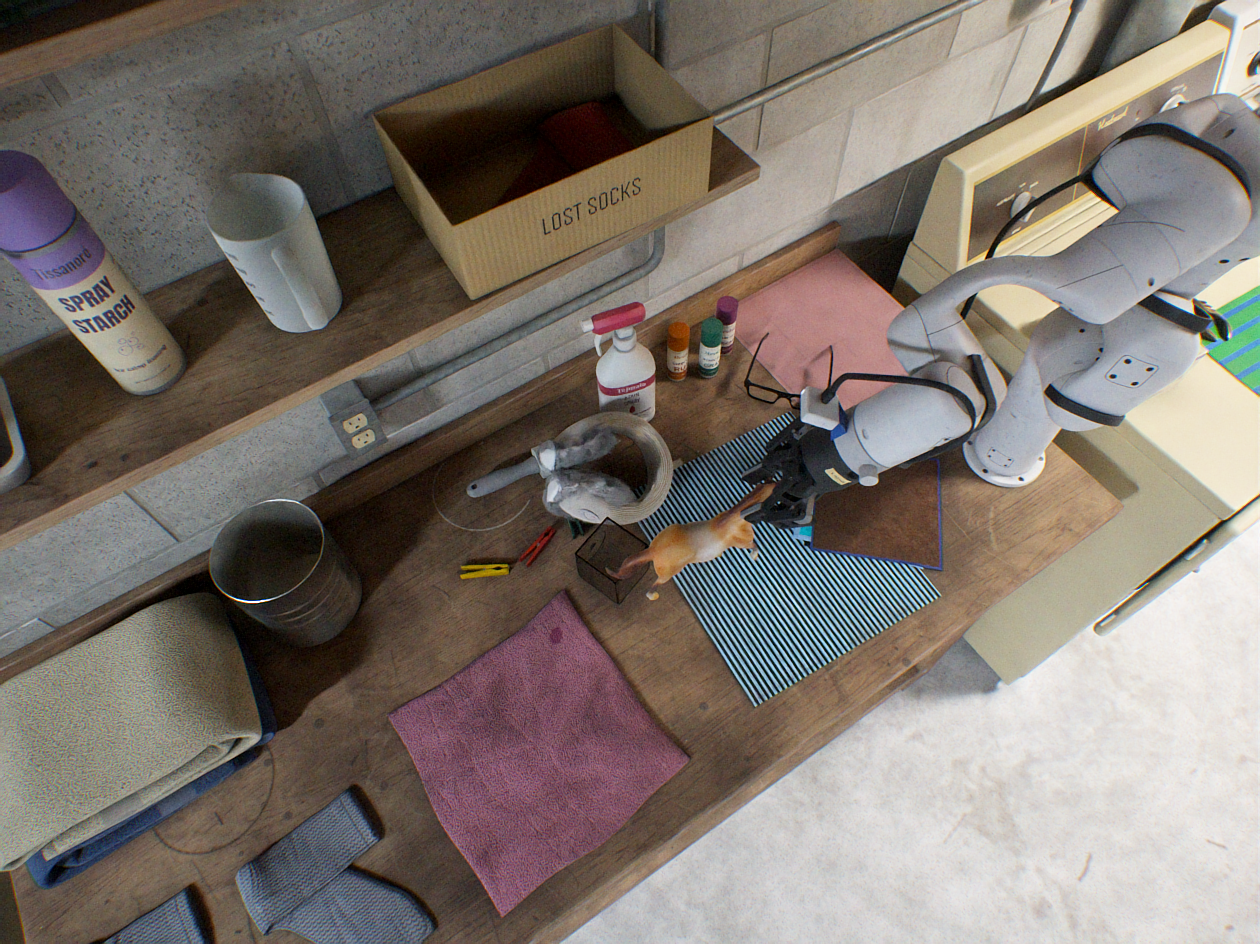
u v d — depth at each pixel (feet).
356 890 3.350
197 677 3.427
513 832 3.459
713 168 3.120
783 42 3.747
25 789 3.220
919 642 3.849
